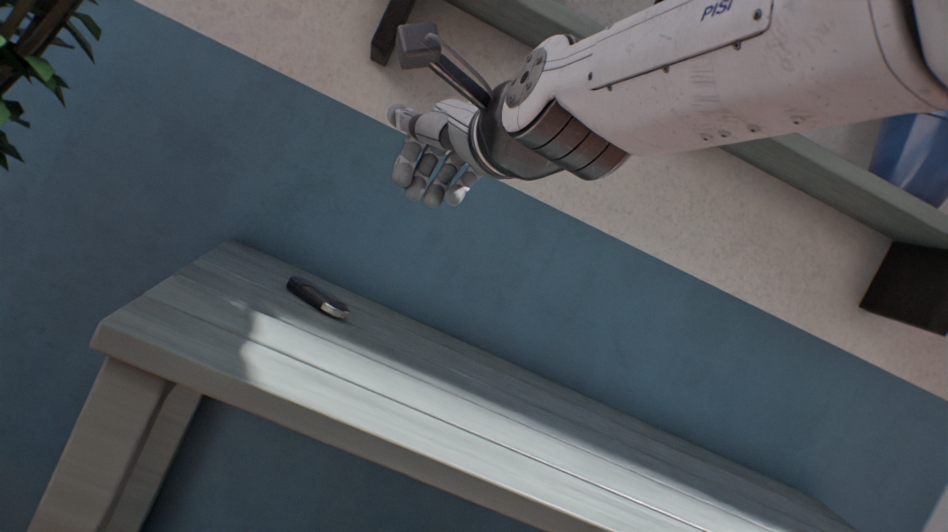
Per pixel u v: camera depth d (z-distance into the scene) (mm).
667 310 999
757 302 1015
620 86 386
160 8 864
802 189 984
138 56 869
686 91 347
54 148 871
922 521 1098
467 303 962
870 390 1057
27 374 903
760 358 1027
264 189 908
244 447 950
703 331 1011
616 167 484
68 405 914
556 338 984
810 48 284
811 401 1047
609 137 418
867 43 262
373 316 854
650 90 368
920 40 250
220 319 578
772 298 1017
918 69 256
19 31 700
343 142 913
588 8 929
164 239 901
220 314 591
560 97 437
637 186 970
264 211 912
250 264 812
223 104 888
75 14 663
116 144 879
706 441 1034
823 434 1057
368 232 932
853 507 1080
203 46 876
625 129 398
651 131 386
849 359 1045
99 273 897
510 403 753
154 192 892
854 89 281
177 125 885
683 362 1013
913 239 965
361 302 893
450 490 513
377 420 524
